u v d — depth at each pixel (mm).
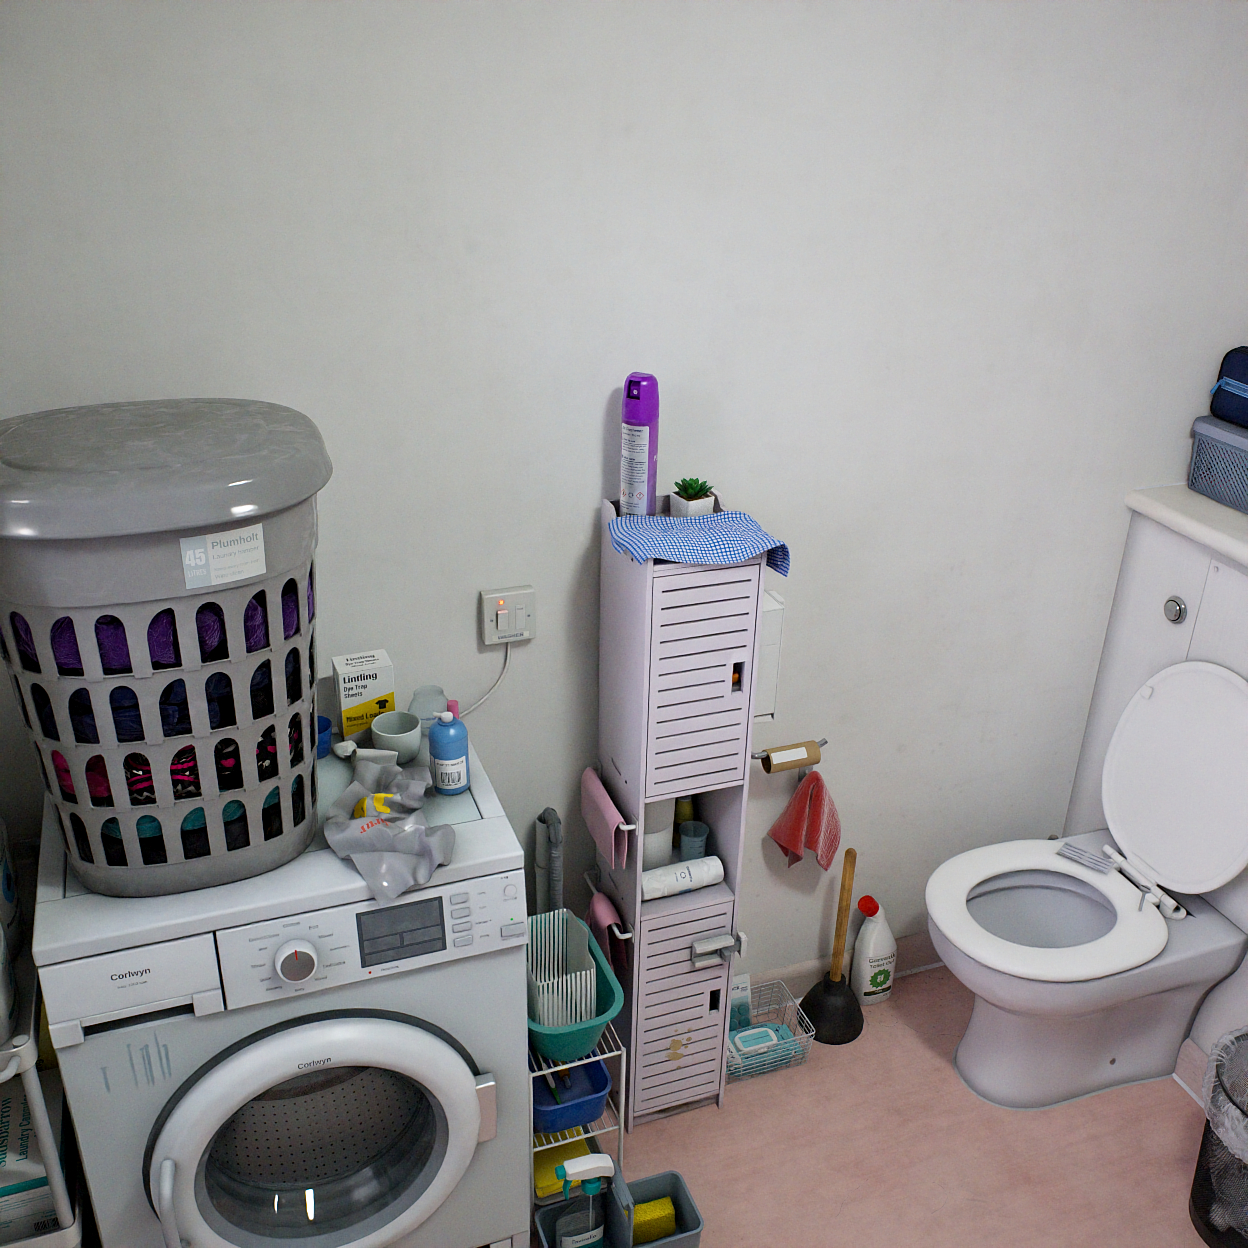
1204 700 2220
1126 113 1985
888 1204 2152
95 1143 1585
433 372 1774
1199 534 2172
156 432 1409
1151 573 2328
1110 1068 2391
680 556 1788
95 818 1467
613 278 1807
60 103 1479
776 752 2205
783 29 1739
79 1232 1631
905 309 1997
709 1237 2087
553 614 2011
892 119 1852
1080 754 2589
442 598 1930
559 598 2002
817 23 1752
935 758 2451
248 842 1605
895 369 2039
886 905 2584
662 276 1832
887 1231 2104
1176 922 2246
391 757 1791
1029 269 2046
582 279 1792
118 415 1463
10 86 1455
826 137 1828
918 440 2114
